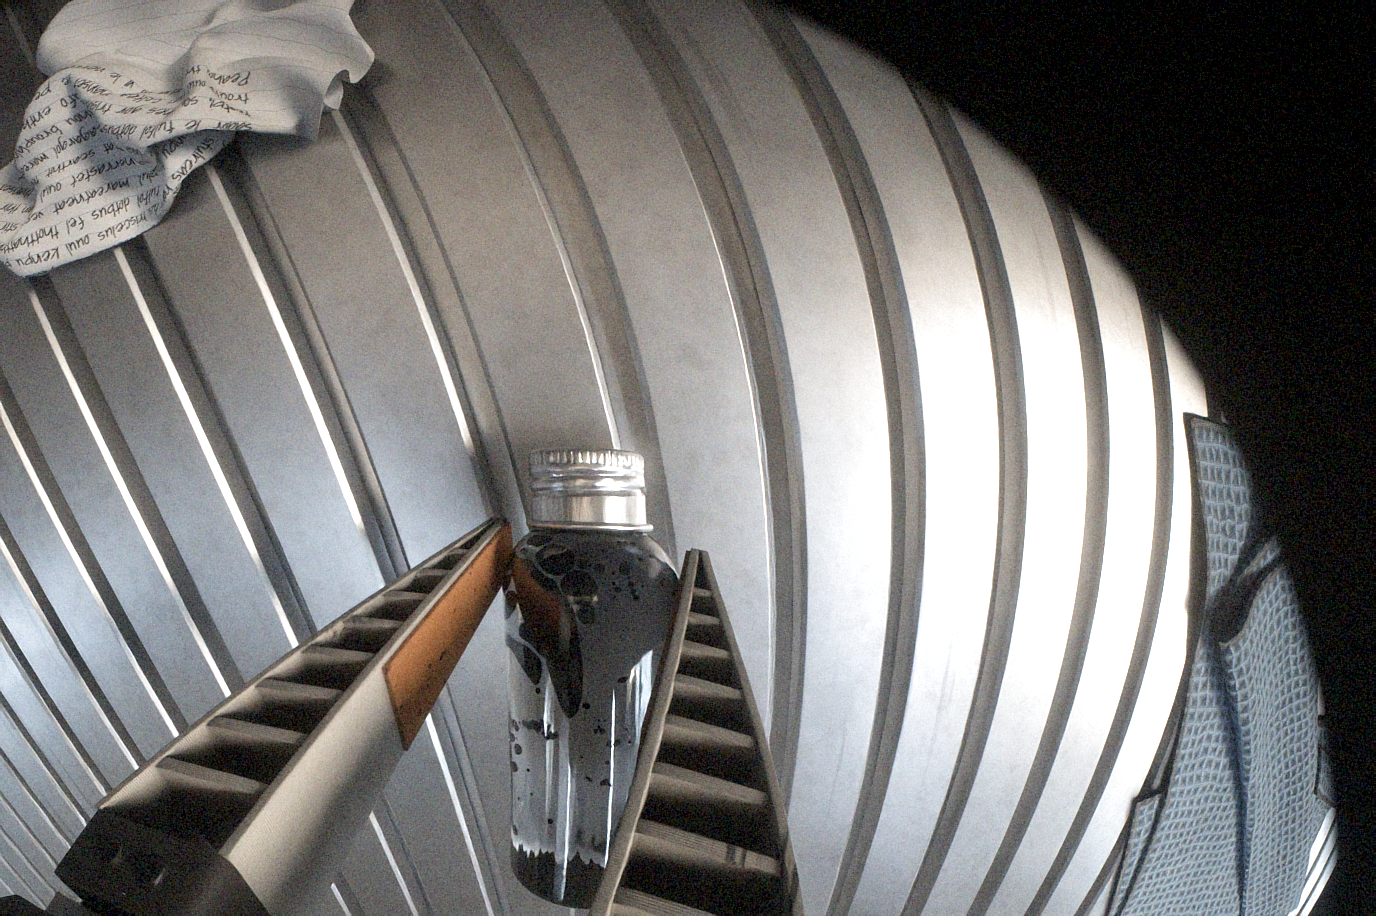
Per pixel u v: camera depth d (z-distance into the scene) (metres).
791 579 0.129
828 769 0.154
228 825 0.097
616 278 0.080
